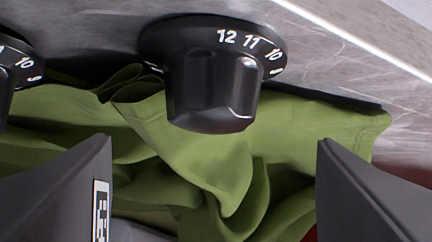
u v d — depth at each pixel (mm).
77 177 122
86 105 375
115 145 417
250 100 321
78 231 123
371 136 437
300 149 449
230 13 302
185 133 353
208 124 320
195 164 388
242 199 441
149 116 343
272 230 476
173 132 352
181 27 304
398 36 347
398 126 425
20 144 403
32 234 99
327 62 345
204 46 311
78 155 131
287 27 313
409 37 354
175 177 438
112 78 347
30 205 103
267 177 463
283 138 441
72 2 296
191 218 469
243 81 319
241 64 317
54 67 356
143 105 339
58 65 353
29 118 406
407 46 352
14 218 97
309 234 642
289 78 363
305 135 438
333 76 360
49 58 346
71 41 329
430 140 447
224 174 408
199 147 382
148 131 351
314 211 503
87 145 139
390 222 104
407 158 482
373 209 111
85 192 127
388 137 443
